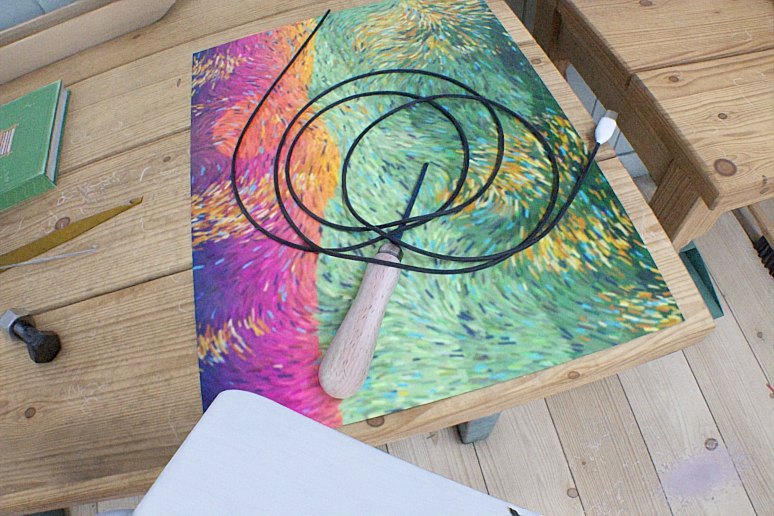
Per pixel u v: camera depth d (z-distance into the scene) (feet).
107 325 1.033
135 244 1.135
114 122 1.383
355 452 0.217
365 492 0.184
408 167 1.138
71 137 1.384
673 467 2.819
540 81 1.236
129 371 0.972
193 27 1.588
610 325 0.897
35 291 1.108
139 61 1.533
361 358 0.842
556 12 1.866
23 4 1.656
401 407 0.873
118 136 1.346
